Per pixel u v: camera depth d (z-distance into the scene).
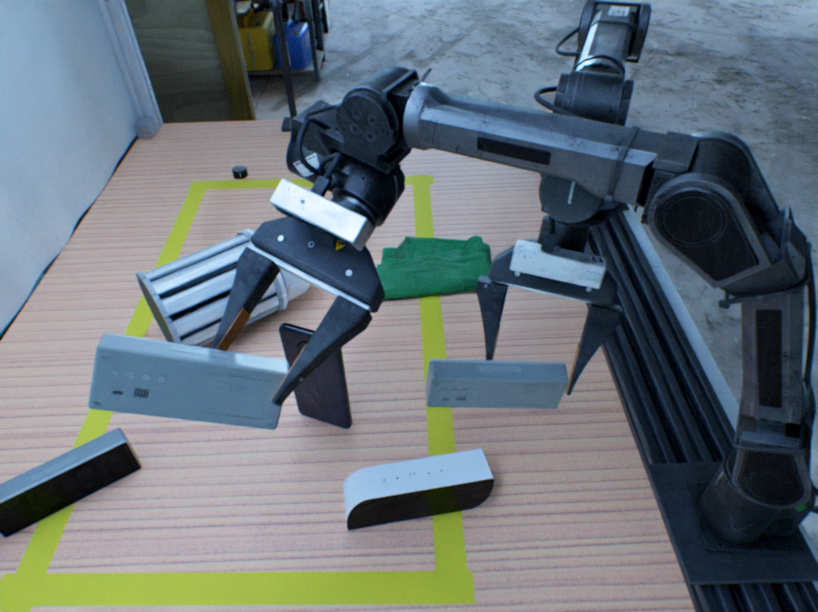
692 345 0.890
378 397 0.829
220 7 2.312
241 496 0.722
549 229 0.580
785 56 4.107
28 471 0.686
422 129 0.499
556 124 0.465
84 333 0.940
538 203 1.179
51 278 1.045
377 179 0.563
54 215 1.085
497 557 0.659
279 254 0.554
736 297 0.453
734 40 4.360
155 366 0.498
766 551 0.614
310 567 0.656
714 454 0.734
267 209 1.189
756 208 0.464
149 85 1.415
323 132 0.556
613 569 0.645
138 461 0.743
